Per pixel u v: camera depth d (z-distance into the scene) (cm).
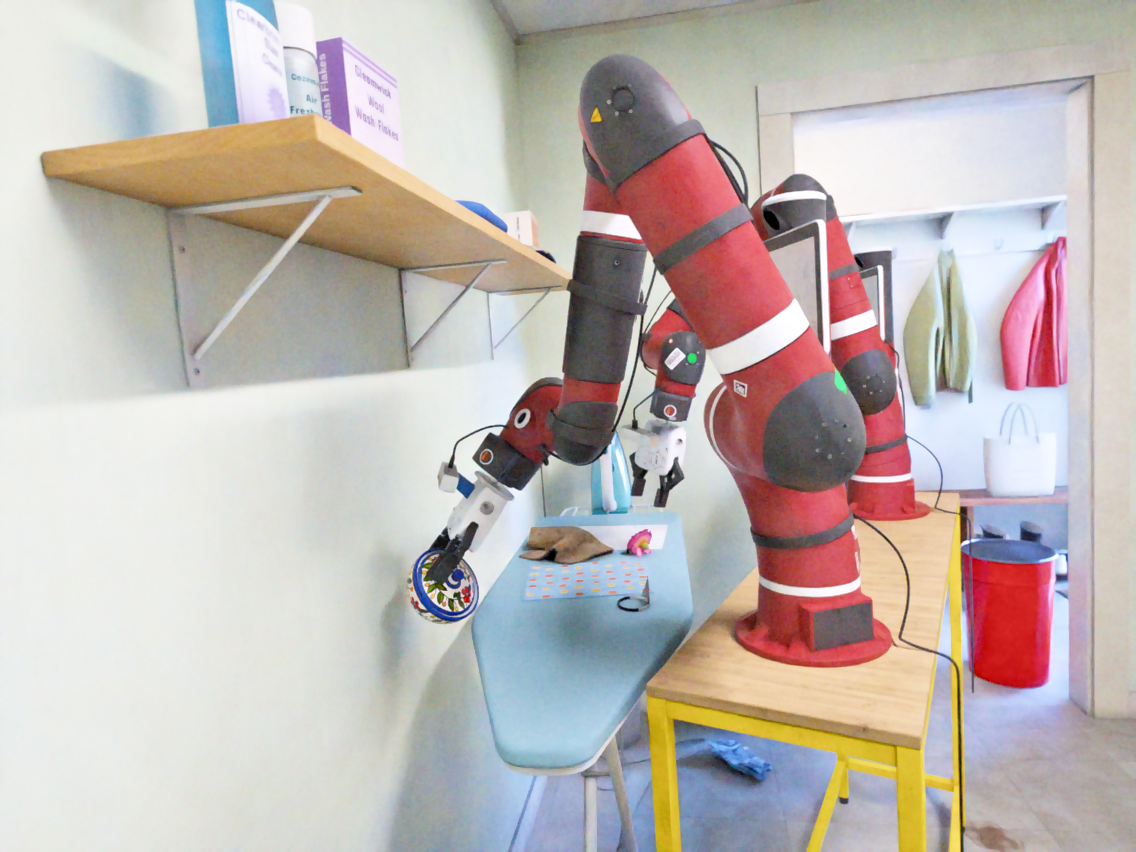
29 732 54.1
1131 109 216.0
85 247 61.7
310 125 53.7
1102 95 215.3
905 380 385.0
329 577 99.7
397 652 120.8
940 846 182.8
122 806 62.3
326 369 102.2
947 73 221.4
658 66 236.7
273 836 83.6
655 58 236.6
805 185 142.2
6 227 54.5
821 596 94.3
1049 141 361.6
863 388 143.2
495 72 212.7
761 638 98.2
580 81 241.3
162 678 67.8
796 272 90.2
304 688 91.9
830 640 93.5
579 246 91.4
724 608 114.0
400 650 122.0
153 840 65.6
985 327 375.7
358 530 109.2
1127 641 230.7
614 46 238.3
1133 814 189.3
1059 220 364.7
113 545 62.9
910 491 160.7
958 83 221.2
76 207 61.0
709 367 244.6
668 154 69.9
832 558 93.8
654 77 70.6
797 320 72.6
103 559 61.8
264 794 82.4
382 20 129.6
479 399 177.2
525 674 98.6
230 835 76.1
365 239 97.3
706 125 236.3
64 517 58.2
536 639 110.4
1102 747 219.4
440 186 156.7
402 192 72.2
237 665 78.9
